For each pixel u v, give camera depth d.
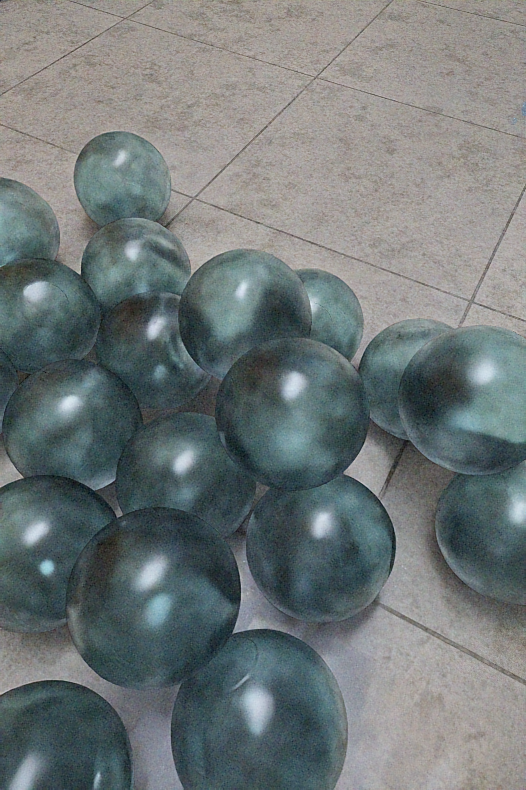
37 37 0.832
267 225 0.617
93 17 0.876
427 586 0.400
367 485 0.442
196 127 0.720
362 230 0.619
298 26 0.890
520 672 0.371
